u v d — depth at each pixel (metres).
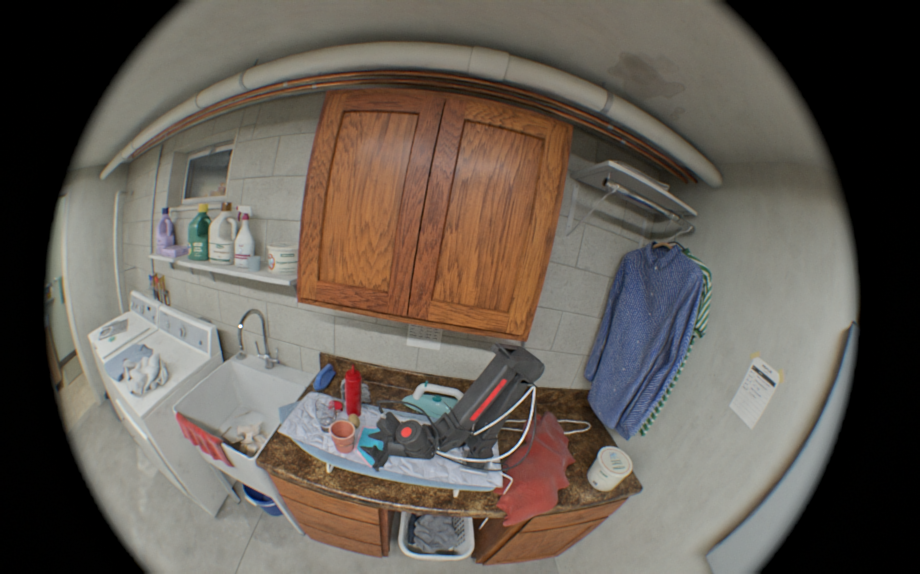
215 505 0.686
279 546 0.727
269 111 0.759
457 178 0.628
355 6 0.272
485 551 0.853
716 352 0.540
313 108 0.783
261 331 1.104
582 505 0.633
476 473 0.642
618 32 0.232
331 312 1.074
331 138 0.570
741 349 0.427
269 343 1.124
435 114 0.561
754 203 0.353
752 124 0.177
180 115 0.380
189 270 0.982
